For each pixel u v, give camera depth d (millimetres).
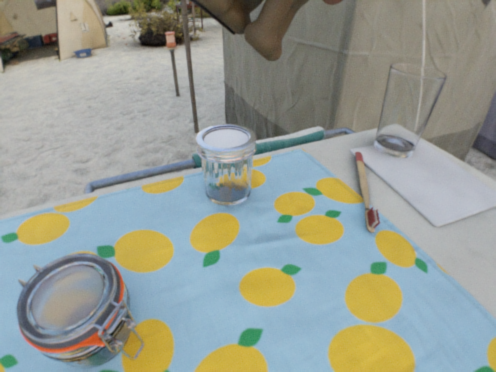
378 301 250
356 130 1041
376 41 831
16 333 218
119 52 5394
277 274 277
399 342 217
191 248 304
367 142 506
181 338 225
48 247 302
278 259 292
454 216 337
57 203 368
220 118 2565
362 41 832
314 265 285
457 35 889
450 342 212
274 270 280
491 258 283
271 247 305
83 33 5449
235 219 341
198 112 2686
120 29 9004
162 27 5623
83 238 315
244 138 333
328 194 380
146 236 319
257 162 448
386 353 210
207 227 330
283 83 1204
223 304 251
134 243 310
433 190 382
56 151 2097
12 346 207
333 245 306
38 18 6998
